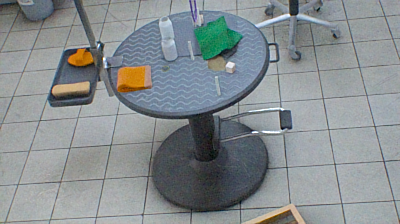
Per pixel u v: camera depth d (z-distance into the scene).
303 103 2.595
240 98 1.801
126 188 2.378
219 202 2.224
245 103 2.649
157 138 2.565
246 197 2.257
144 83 1.888
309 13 3.091
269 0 3.073
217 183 2.281
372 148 2.347
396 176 2.228
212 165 2.319
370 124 2.444
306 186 2.254
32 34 3.329
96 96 2.838
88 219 2.289
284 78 2.737
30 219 2.331
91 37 1.911
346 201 2.176
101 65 1.995
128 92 1.880
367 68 2.705
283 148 2.415
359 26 2.947
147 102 1.830
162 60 1.978
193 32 2.066
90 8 3.446
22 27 3.399
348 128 2.445
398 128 2.405
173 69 1.934
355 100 2.562
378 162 2.290
